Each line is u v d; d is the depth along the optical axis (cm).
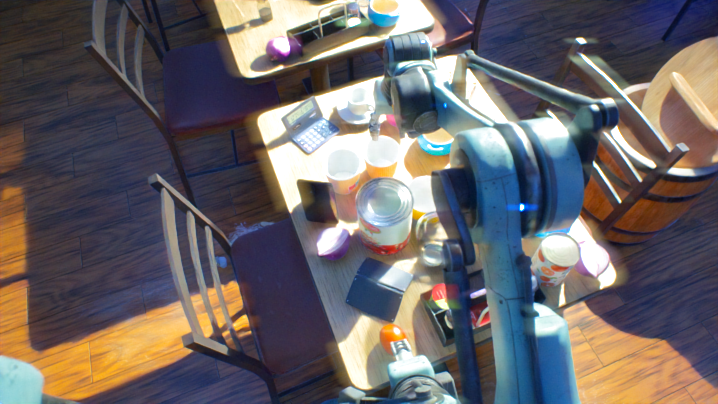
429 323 97.8
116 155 216.5
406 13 149.6
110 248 191.6
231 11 152.2
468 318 36.4
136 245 192.1
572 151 37.7
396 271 102.7
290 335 123.0
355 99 128.1
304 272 132.5
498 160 37.3
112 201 203.4
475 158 37.6
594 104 38.1
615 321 171.3
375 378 92.4
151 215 199.3
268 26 147.9
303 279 131.4
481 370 163.6
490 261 41.4
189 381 163.9
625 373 161.9
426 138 116.0
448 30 183.7
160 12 269.7
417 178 109.0
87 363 167.9
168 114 164.6
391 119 121.0
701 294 175.9
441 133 123.0
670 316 171.8
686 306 173.6
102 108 231.9
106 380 164.7
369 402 55.7
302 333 123.2
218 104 166.1
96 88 239.2
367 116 126.4
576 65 129.3
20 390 21.1
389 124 126.0
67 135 223.4
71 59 250.9
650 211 161.6
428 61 73.9
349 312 99.4
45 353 170.1
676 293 176.3
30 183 209.4
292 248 136.3
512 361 41.4
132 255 189.8
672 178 147.9
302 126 124.1
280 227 139.9
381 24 143.4
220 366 166.3
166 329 173.7
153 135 222.2
